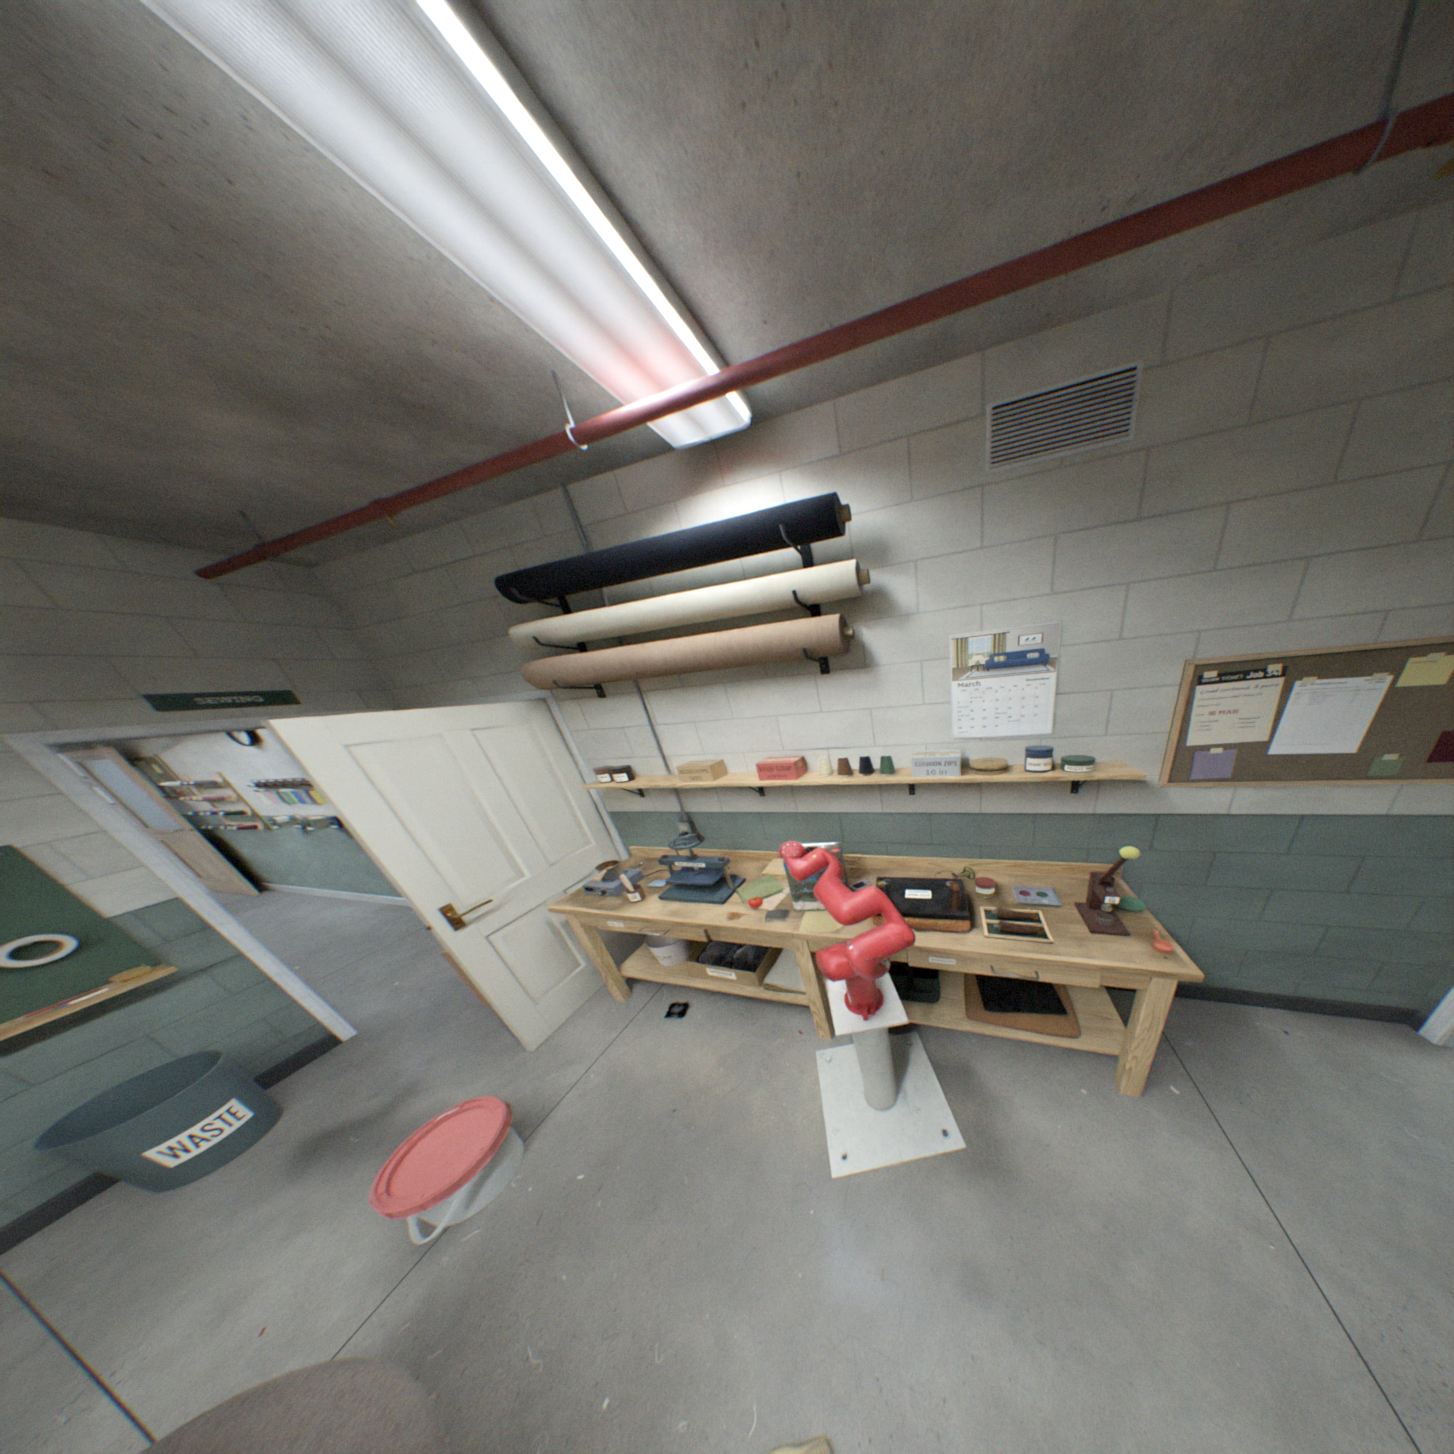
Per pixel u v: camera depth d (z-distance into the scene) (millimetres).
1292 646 1103
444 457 1197
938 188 652
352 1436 569
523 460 1033
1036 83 544
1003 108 566
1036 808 1512
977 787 1535
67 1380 971
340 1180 1344
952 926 1270
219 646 1651
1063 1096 1379
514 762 1749
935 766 1373
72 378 830
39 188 549
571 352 816
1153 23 502
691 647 1376
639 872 1878
